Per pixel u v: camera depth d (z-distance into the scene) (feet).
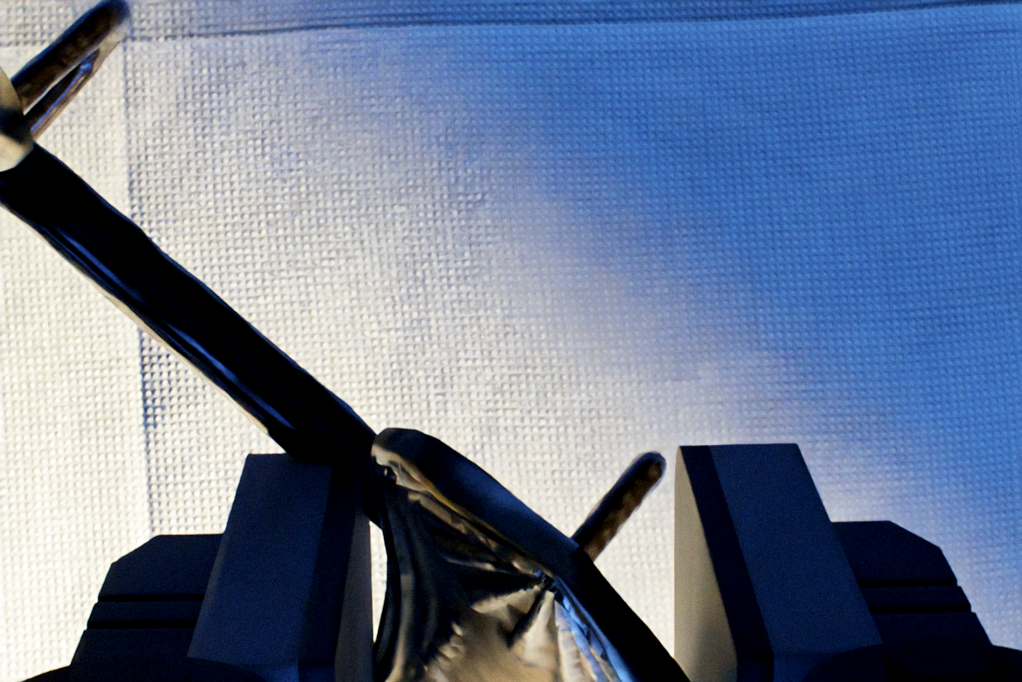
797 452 0.472
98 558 1.230
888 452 1.288
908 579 0.442
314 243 1.256
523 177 1.273
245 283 1.250
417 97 1.269
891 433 1.289
